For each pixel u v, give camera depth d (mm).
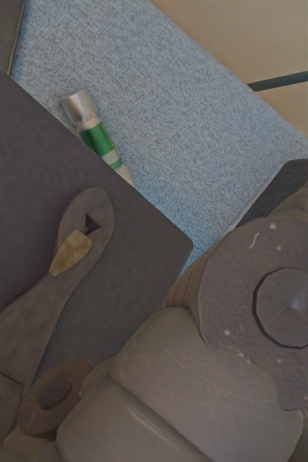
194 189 288
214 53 432
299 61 406
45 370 120
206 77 293
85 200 120
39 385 84
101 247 127
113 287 132
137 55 262
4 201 113
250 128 319
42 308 115
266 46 400
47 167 120
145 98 265
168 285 144
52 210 121
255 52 412
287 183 313
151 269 140
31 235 117
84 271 124
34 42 225
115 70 253
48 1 229
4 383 109
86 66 242
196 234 290
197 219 290
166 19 276
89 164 127
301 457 53
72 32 237
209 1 370
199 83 290
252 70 439
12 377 111
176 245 146
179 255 146
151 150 268
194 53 287
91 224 127
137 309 137
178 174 281
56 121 121
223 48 421
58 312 119
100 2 247
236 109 310
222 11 377
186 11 390
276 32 380
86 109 228
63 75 235
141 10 263
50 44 230
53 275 116
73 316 124
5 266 113
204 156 293
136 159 262
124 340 134
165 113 274
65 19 235
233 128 309
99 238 126
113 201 132
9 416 110
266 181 327
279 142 337
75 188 124
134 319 136
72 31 237
